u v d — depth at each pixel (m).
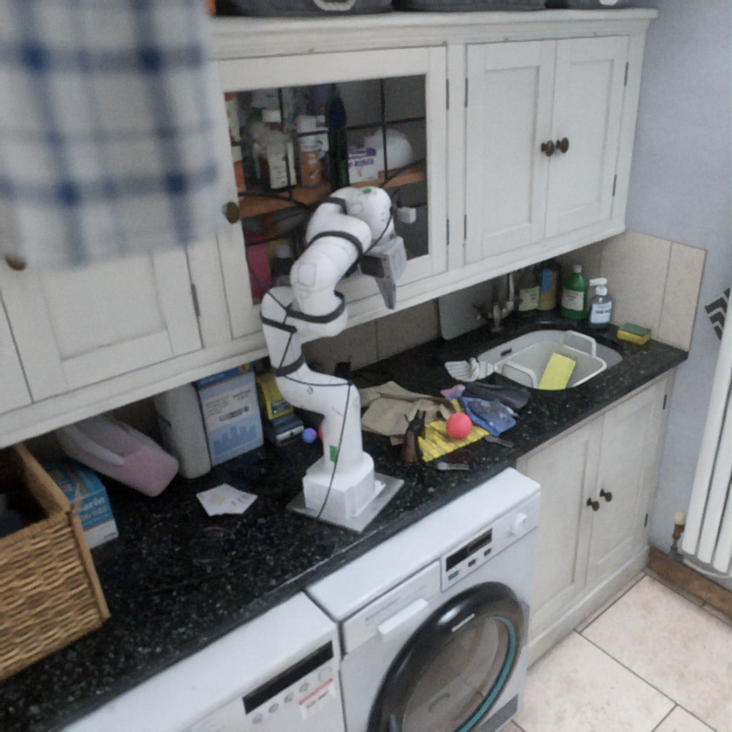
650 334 2.320
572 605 2.382
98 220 0.364
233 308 1.419
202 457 1.643
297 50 1.329
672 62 2.014
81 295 1.219
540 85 1.810
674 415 2.391
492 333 2.365
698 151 2.042
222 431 1.683
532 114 1.839
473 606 1.646
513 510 1.690
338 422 1.463
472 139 1.710
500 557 1.730
